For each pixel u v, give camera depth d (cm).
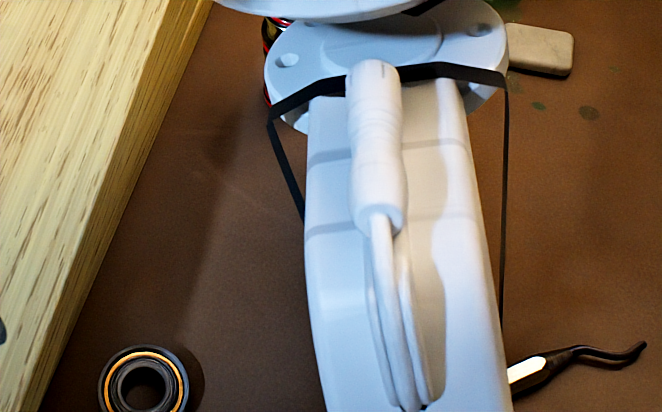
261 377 35.8
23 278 32.3
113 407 34.8
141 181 41.6
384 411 20.3
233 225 40.0
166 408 34.4
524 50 44.6
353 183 19.4
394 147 20.2
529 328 36.6
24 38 39.3
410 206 20.8
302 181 41.3
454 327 19.5
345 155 22.7
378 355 18.7
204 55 46.1
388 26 27.6
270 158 42.1
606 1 47.2
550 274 38.0
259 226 39.9
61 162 35.2
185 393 34.8
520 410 34.6
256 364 36.1
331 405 20.6
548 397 34.9
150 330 37.2
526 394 35.0
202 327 37.2
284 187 41.1
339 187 21.9
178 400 34.7
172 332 37.1
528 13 46.9
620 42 45.5
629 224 39.2
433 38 26.5
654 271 37.9
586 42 45.6
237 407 35.1
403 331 18.4
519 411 34.6
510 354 36.0
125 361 35.6
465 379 19.7
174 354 36.5
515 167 41.2
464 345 19.5
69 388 35.8
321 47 27.7
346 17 23.6
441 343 19.6
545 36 45.0
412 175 21.6
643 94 43.5
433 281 19.6
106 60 38.3
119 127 36.2
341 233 20.8
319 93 25.0
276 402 35.2
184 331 37.1
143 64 38.1
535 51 44.5
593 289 37.5
